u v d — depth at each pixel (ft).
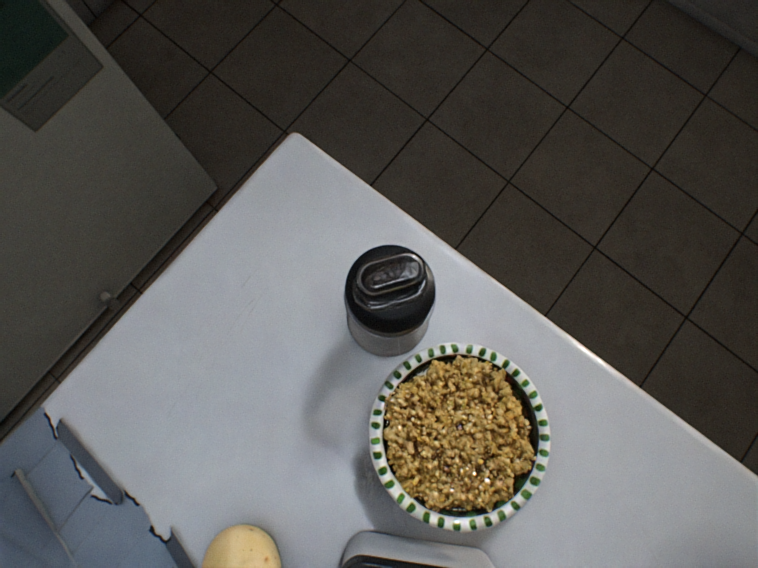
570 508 1.358
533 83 4.813
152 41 4.879
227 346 1.446
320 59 4.848
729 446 4.100
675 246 4.465
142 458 1.379
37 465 1.368
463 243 4.459
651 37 4.925
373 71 4.824
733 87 4.812
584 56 4.875
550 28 4.940
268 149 4.646
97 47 2.559
